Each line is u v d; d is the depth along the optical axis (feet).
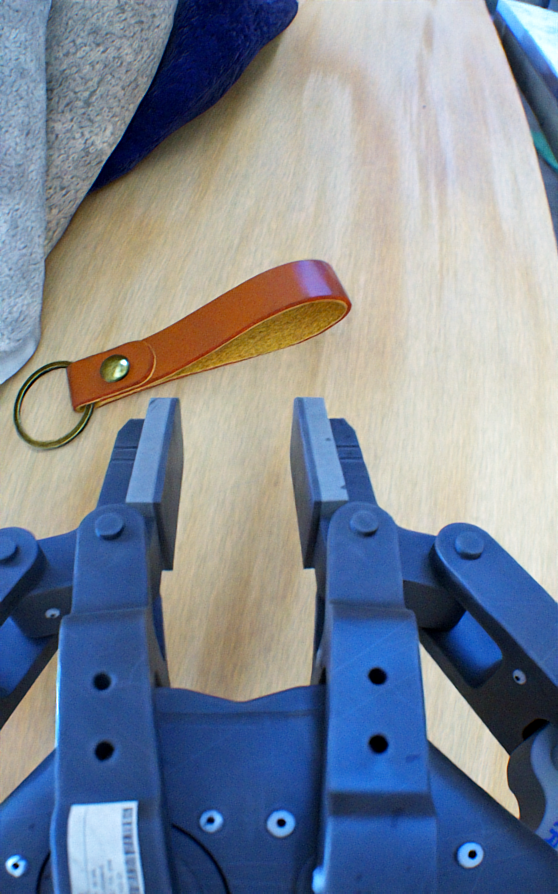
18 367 0.547
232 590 0.469
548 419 0.526
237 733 0.179
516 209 0.654
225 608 0.463
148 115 0.608
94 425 0.539
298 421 0.363
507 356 0.558
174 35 0.566
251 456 0.520
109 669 0.180
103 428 0.537
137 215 0.660
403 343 0.567
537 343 0.564
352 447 0.354
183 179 0.686
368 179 0.676
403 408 0.536
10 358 0.532
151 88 0.598
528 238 0.631
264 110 0.752
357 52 0.839
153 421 0.345
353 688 0.179
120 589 0.230
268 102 0.762
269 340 0.568
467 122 0.740
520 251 0.621
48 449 0.528
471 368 0.553
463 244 0.625
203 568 0.478
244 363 0.562
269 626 0.455
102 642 0.189
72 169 0.558
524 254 0.619
